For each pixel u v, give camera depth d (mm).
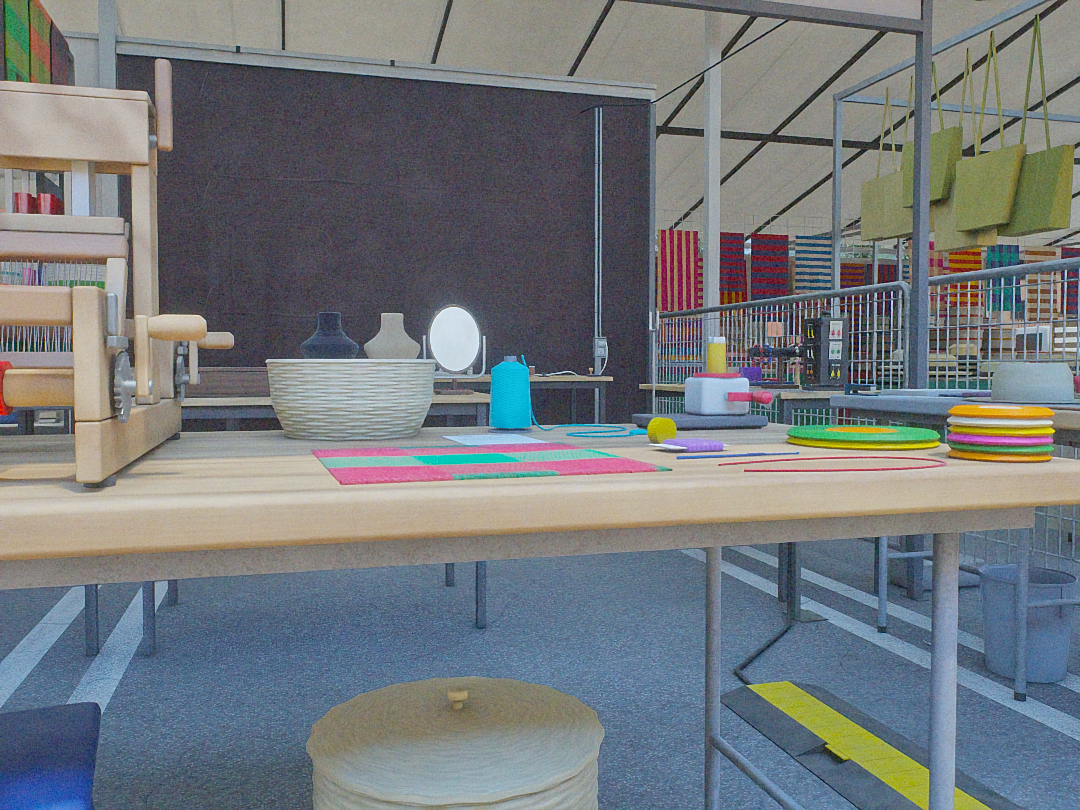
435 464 873
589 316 5642
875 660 2580
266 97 5074
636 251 5712
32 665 2534
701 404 1361
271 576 3599
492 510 722
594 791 1042
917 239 3210
